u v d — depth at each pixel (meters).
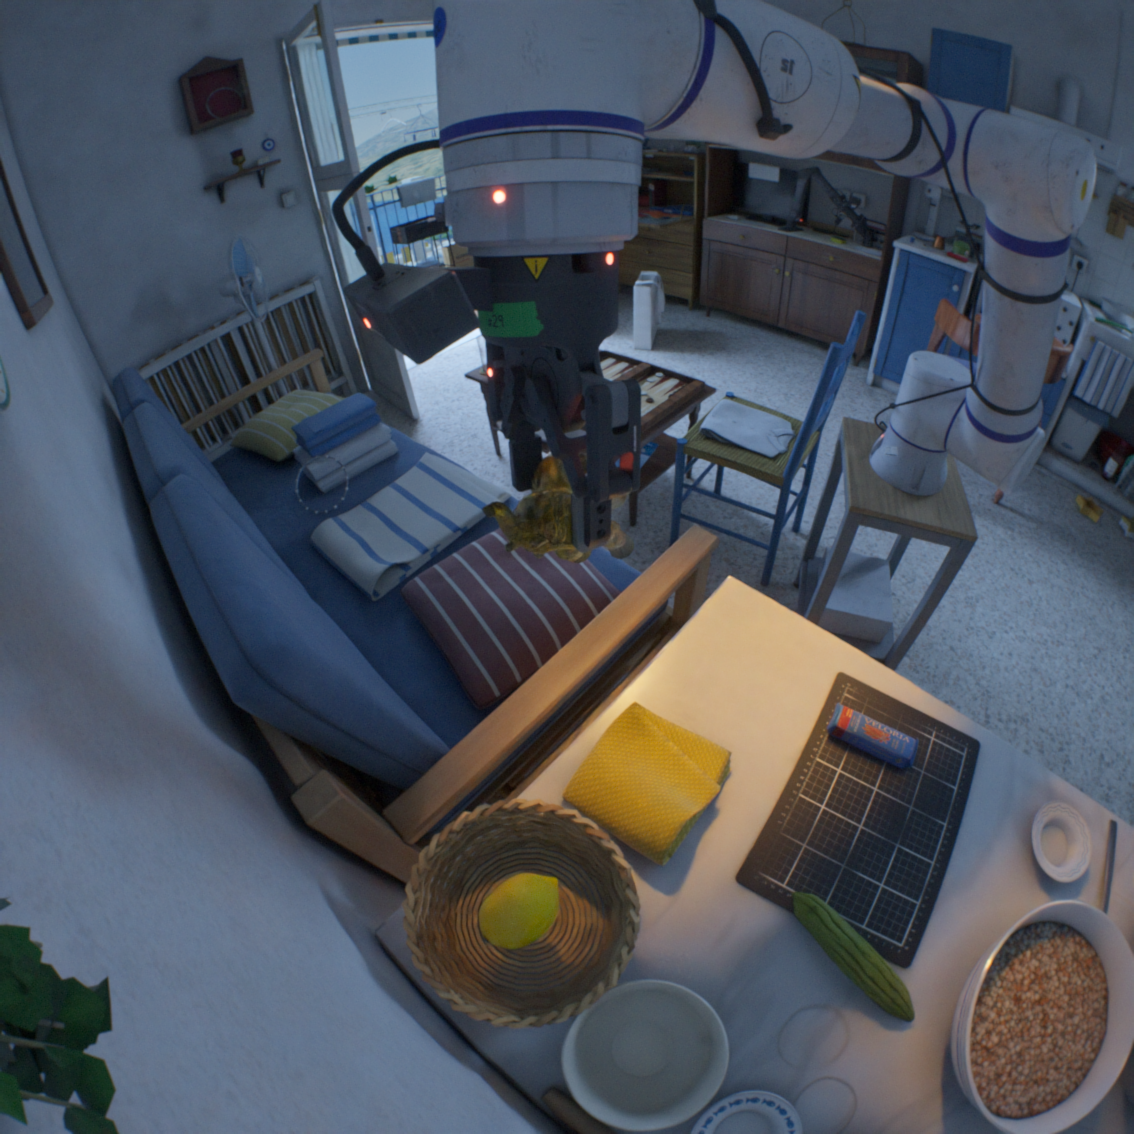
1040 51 1.099
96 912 0.133
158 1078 0.090
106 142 1.176
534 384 0.264
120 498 0.802
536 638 1.046
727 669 0.644
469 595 1.099
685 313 3.477
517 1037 0.380
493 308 0.235
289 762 0.586
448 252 4.377
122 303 1.654
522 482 0.362
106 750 0.241
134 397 1.139
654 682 0.640
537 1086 0.346
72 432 0.623
